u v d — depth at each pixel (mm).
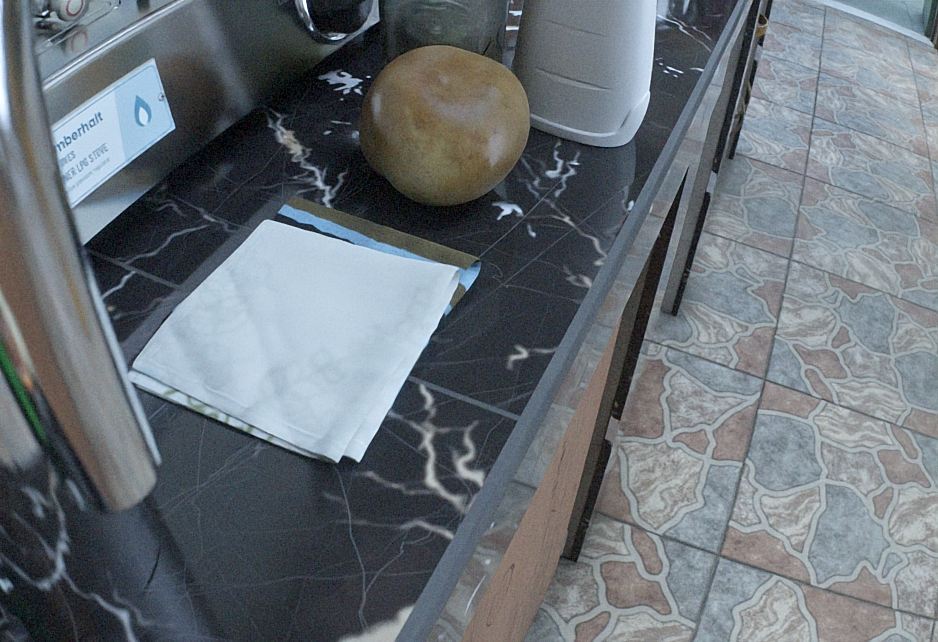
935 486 1212
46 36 314
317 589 238
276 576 240
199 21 344
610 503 1174
